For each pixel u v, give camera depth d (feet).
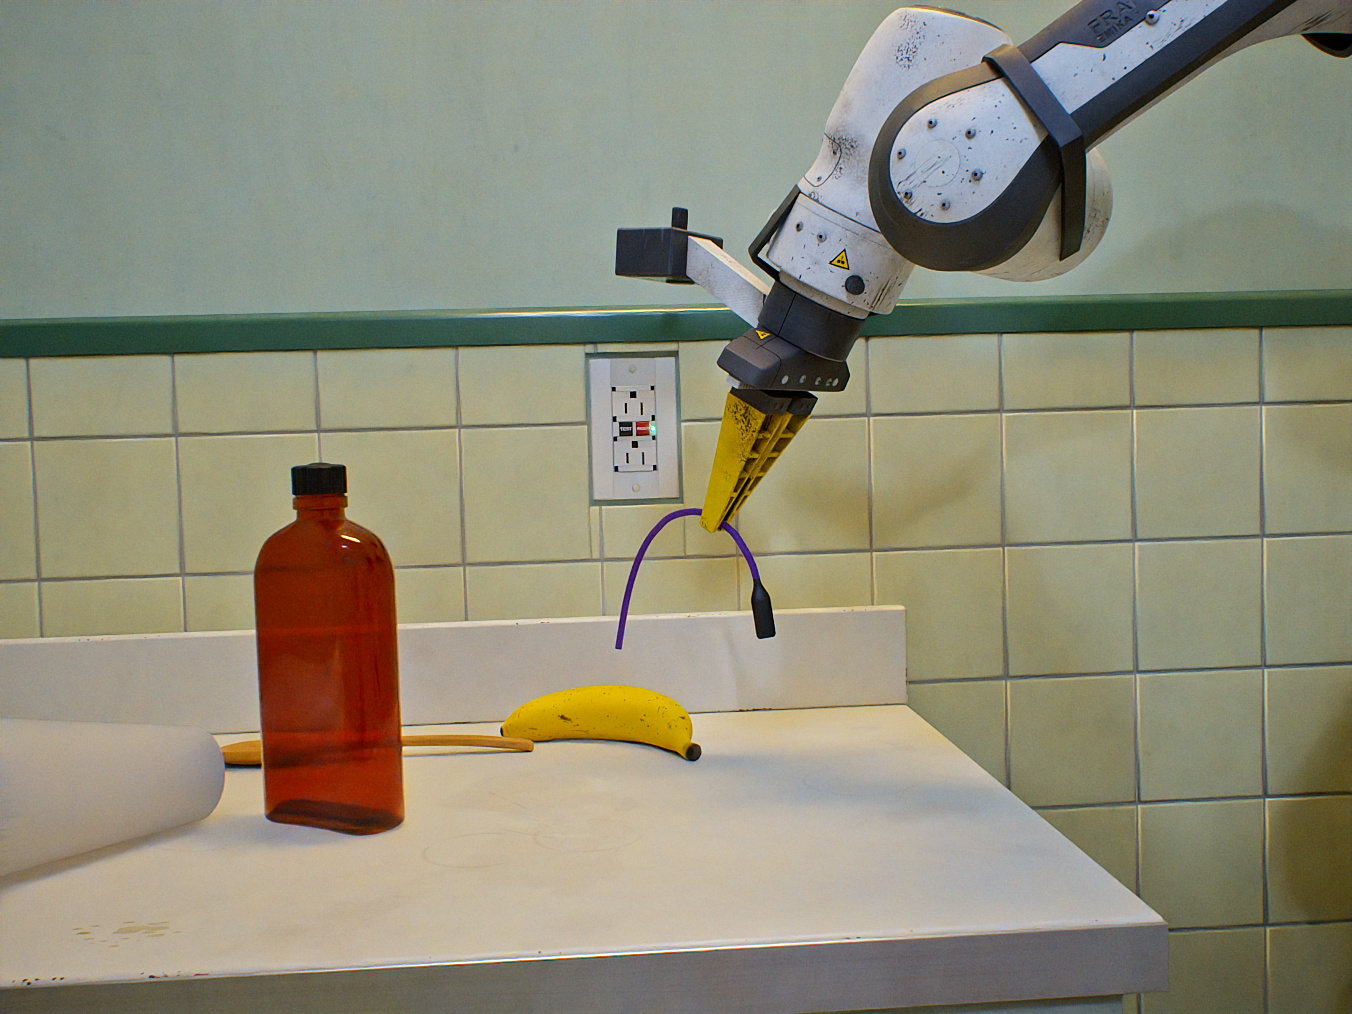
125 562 3.481
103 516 3.472
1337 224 3.694
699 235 2.981
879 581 3.624
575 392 3.542
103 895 2.236
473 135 3.517
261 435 3.492
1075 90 2.167
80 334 3.436
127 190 3.462
